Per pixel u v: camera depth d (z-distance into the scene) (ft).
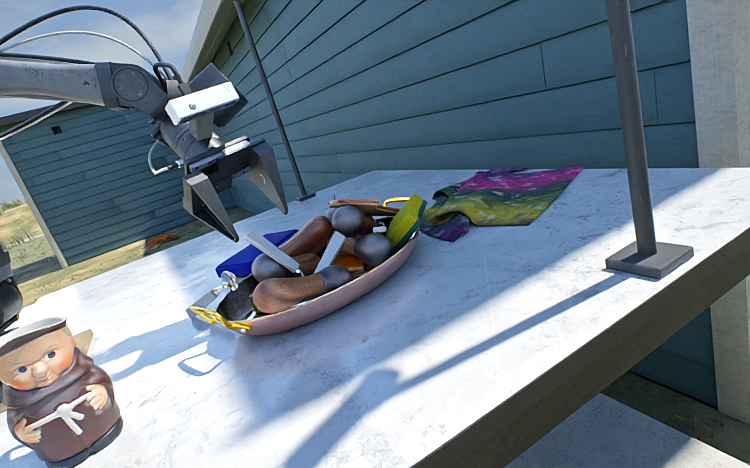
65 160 21.465
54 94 1.940
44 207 21.340
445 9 4.764
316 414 1.302
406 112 6.189
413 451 1.062
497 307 1.573
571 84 3.802
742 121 2.863
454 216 2.590
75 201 21.881
